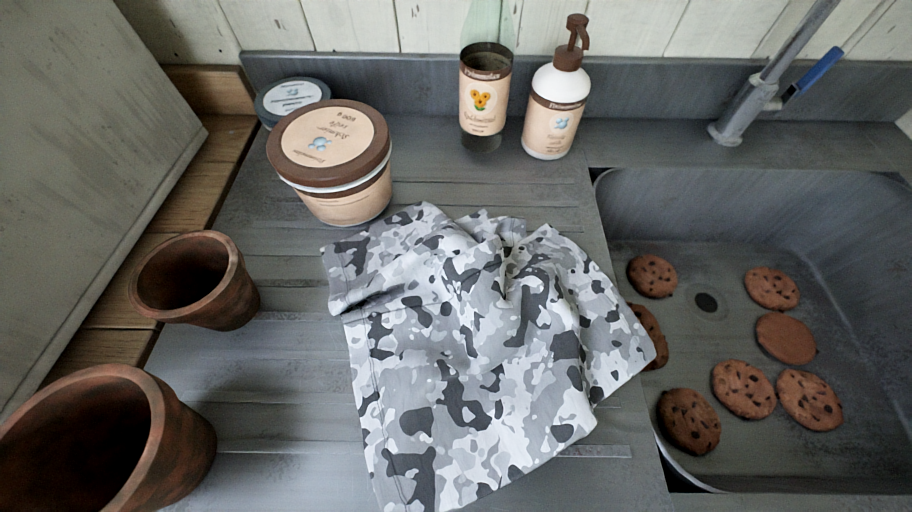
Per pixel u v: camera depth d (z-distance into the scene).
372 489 0.293
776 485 0.348
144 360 0.356
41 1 0.305
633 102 0.531
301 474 0.298
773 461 0.452
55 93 0.319
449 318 0.366
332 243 0.416
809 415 0.469
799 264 0.610
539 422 0.296
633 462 0.306
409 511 0.282
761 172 0.502
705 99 0.526
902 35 0.463
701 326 0.548
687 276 0.595
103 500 0.263
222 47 0.486
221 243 0.338
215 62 0.504
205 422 0.301
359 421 0.321
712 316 0.556
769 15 0.445
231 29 0.468
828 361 0.521
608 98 0.526
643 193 0.537
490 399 0.324
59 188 0.327
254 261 0.409
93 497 0.260
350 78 0.504
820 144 0.527
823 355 0.526
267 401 0.327
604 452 0.308
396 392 0.322
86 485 0.262
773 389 0.487
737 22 0.452
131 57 0.386
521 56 0.483
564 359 0.315
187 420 0.265
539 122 0.456
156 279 0.326
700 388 0.499
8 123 0.289
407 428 0.302
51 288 0.325
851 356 0.525
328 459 0.304
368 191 0.395
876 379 0.507
